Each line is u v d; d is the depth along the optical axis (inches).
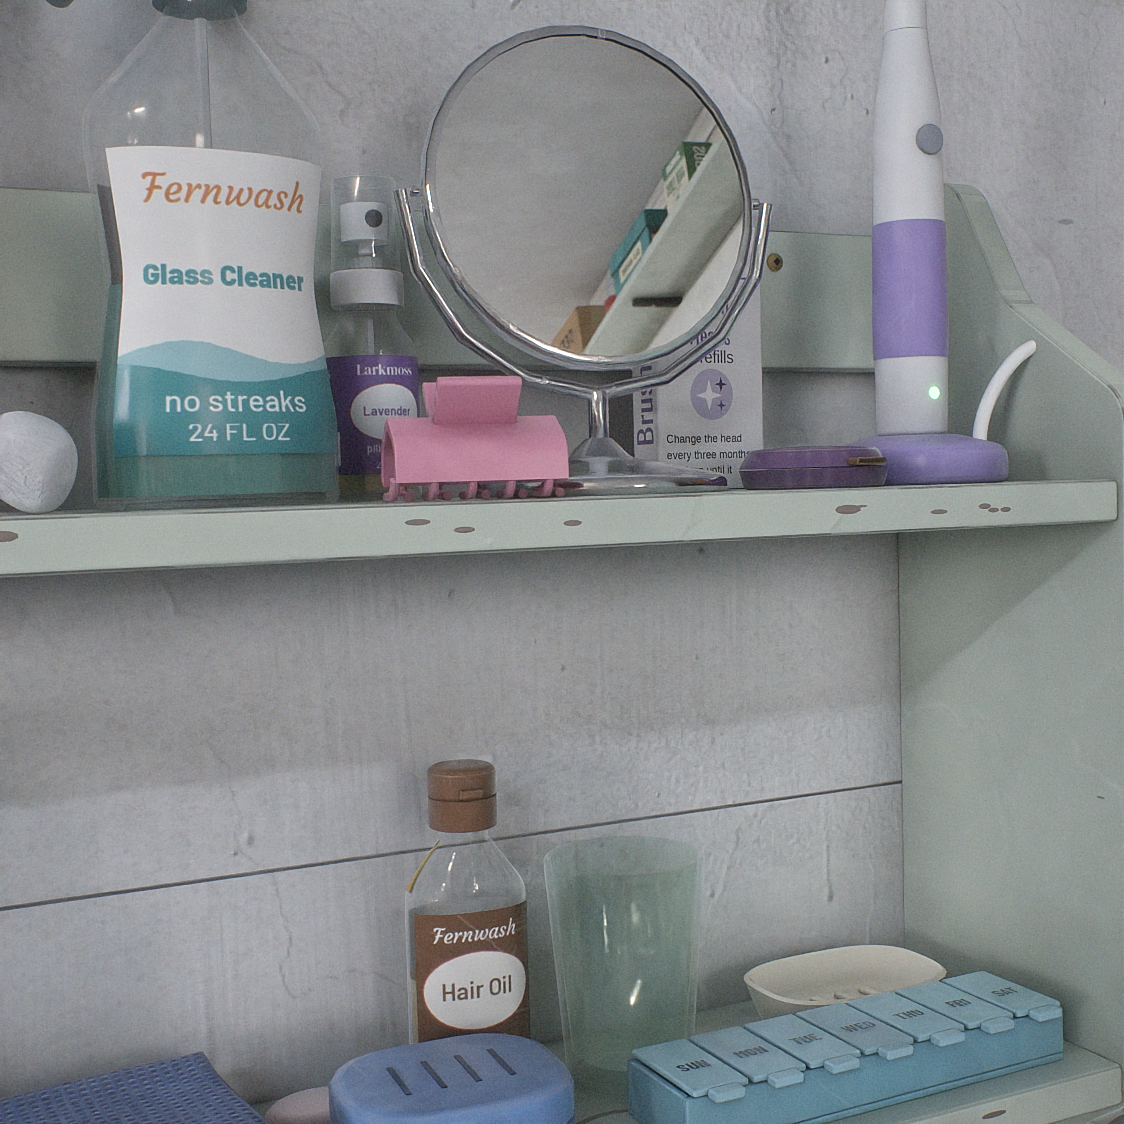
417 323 21.79
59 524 15.33
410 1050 20.11
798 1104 20.26
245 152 17.57
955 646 25.21
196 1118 18.29
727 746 25.10
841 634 26.04
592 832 24.04
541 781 23.61
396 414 20.18
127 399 17.26
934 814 25.93
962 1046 21.55
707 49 24.42
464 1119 18.09
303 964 22.02
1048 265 27.79
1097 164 28.22
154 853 21.01
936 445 21.35
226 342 17.56
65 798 20.45
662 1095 20.02
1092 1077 21.97
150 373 17.27
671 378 20.88
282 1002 21.90
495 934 21.38
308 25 21.52
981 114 26.96
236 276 17.66
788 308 24.60
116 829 20.77
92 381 20.40
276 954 21.83
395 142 22.16
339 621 22.06
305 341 18.26
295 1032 22.00
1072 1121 23.26
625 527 18.21
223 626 21.31
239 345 17.64
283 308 18.03
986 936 24.86
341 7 21.72
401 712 22.54
